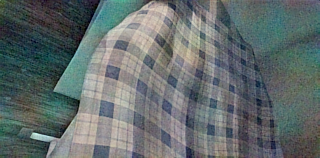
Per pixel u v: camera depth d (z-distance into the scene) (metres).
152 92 0.176
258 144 0.247
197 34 0.252
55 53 0.985
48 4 1.053
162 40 0.202
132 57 0.174
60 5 1.092
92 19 1.078
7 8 0.935
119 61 0.164
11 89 0.830
